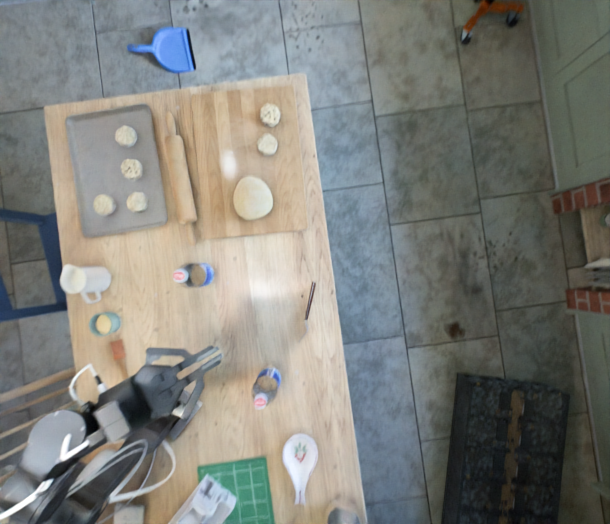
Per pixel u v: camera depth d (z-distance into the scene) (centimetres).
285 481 102.9
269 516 102.4
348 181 182.9
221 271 104.2
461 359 181.4
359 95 184.0
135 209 101.4
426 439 180.2
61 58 182.5
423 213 182.9
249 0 184.5
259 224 102.4
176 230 104.3
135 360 103.2
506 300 182.4
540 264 183.1
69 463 43.0
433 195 183.2
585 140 155.7
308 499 102.9
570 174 165.9
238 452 103.0
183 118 105.1
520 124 184.7
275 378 92.7
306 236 104.7
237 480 102.5
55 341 179.1
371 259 182.1
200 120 102.9
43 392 178.4
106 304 103.5
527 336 182.1
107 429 38.6
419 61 184.8
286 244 104.6
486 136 184.3
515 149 184.3
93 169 104.2
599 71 144.2
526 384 174.1
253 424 103.2
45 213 180.5
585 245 183.6
